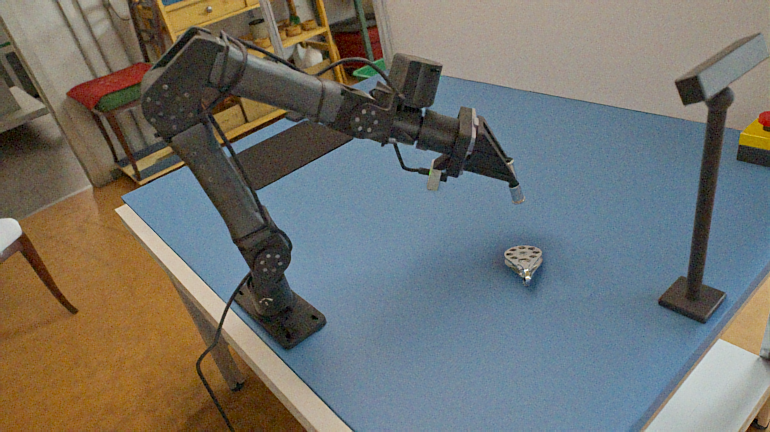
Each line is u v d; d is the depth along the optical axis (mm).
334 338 802
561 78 1307
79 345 2086
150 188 1376
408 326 792
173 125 653
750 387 1138
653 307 729
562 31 1242
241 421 1630
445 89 1528
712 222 845
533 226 928
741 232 814
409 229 995
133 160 2957
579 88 1282
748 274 743
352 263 945
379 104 757
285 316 849
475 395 671
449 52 1556
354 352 771
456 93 1488
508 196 1020
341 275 923
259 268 792
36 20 2879
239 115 3429
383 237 991
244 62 665
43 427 1771
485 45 1440
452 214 1008
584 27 1196
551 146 1142
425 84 767
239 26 3596
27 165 3922
